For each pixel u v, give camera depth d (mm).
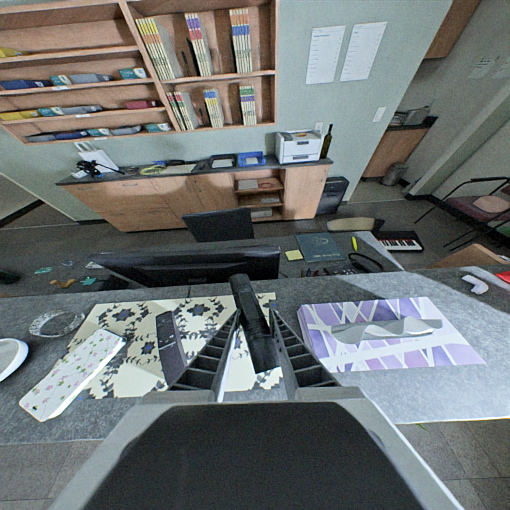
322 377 76
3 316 392
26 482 812
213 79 1086
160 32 919
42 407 255
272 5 912
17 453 883
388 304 286
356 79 1271
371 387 261
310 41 1101
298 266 824
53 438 242
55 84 1094
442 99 2079
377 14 1023
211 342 102
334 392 59
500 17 1551
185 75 1196
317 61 1179
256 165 1521
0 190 2649
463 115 1898
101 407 264
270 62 1163
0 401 277
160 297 402
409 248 1658
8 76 1154
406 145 2452
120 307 387
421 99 2322
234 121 1456
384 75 1263
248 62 1002
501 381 256
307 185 1693
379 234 1778
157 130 1325
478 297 353
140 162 1741
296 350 95
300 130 1487
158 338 314
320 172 1571
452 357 227
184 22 1002
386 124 1554
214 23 1011
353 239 921
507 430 835
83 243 2180
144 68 1156
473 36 1741
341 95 1352
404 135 2329
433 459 786
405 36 1104
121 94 1265
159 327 331
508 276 369
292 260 854
